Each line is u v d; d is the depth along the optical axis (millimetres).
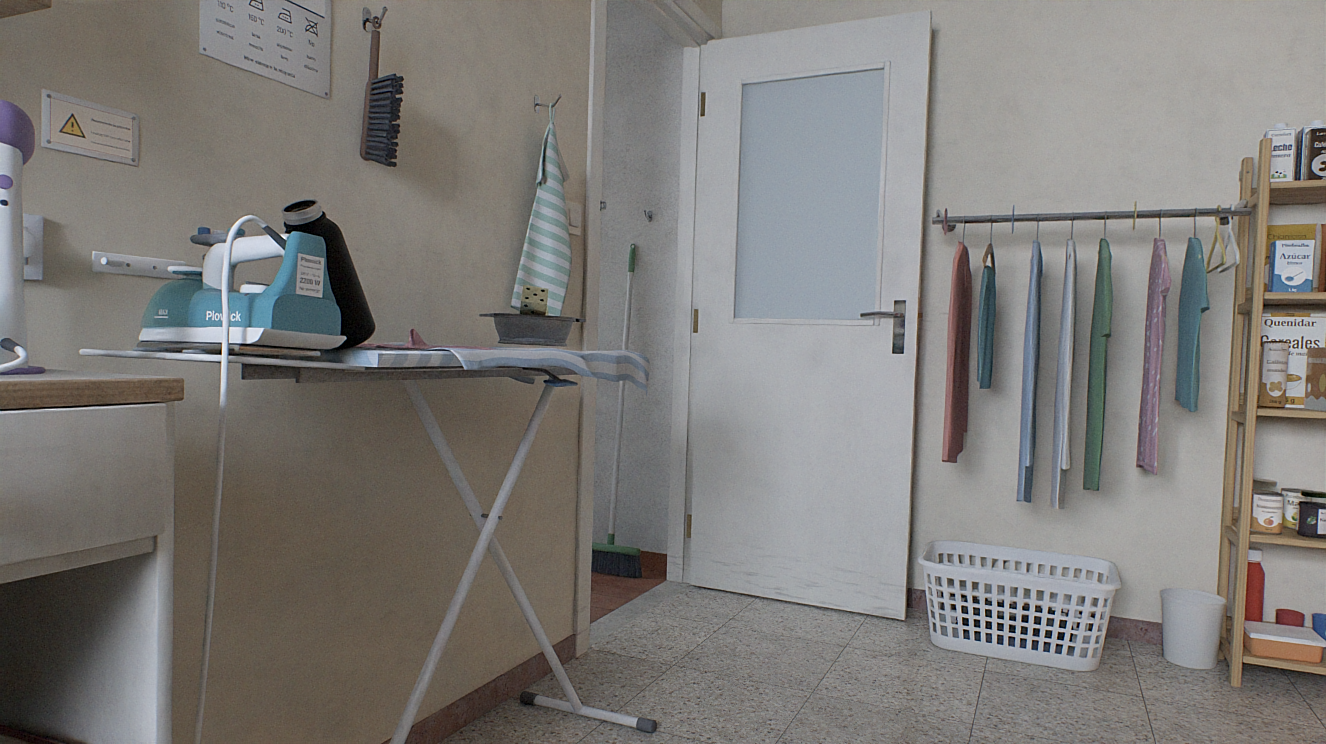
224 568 1403
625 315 3444
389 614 1764
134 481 829
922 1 3000
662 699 2191
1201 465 2688
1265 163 2345
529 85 2140
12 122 834
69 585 934
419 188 1789
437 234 1848
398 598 1787
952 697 2263
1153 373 2355
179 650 1337
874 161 2914
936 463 3015
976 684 2358
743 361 3122
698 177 3229
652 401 3460
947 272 2985
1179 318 2494
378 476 1718
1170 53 2698
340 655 1646
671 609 2947
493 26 1995
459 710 1977
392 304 1732
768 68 3057
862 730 2048
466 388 1963
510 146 2078
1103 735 2062
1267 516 2399
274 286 1005
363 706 1708
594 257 2451
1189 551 2706
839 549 2980
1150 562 2751
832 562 2991
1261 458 2623
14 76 1091
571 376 2390
